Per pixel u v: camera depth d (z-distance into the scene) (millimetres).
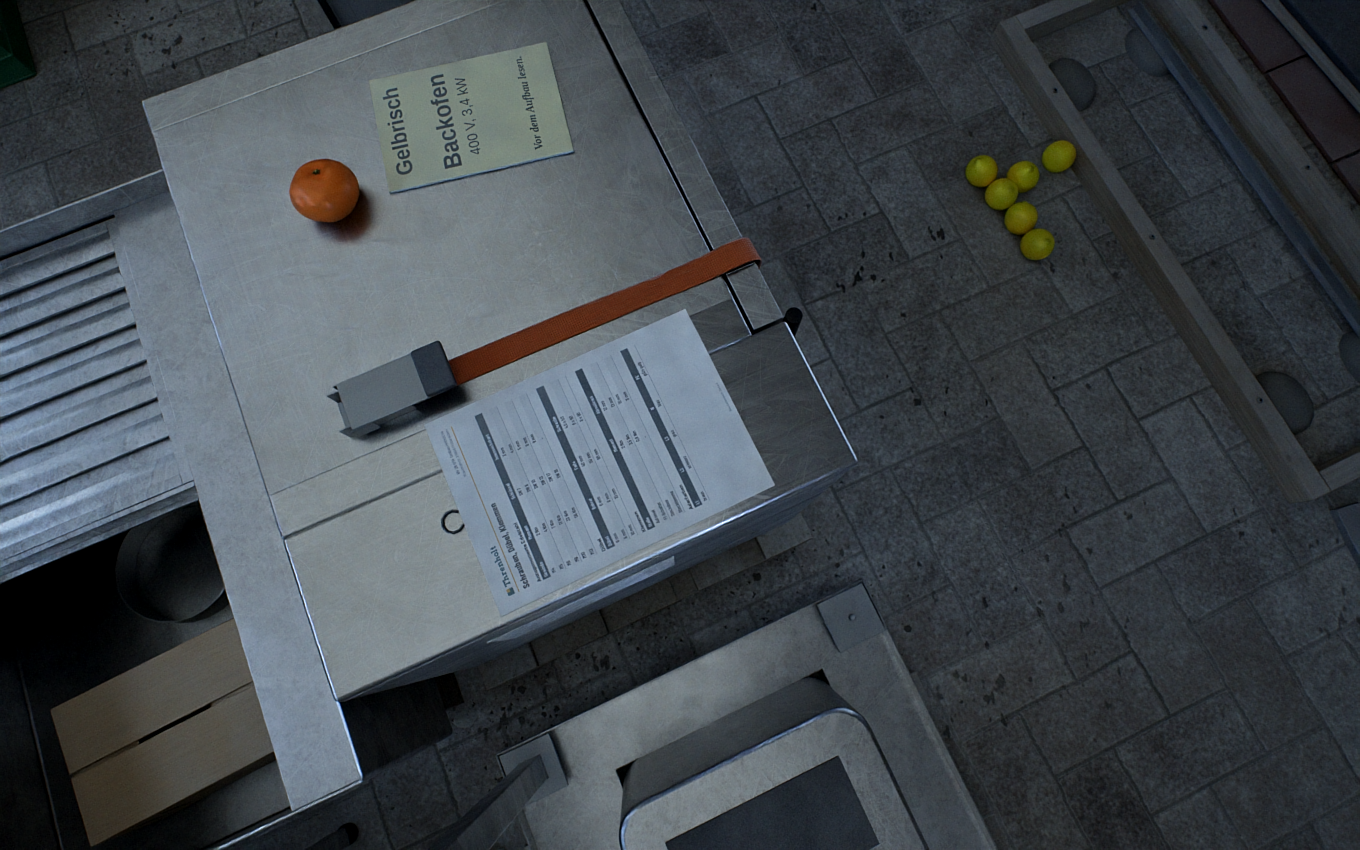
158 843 1195
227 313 818
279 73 892
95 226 1117
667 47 1729
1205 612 1425
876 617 1345
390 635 737
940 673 1398
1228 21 1730
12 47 1655
